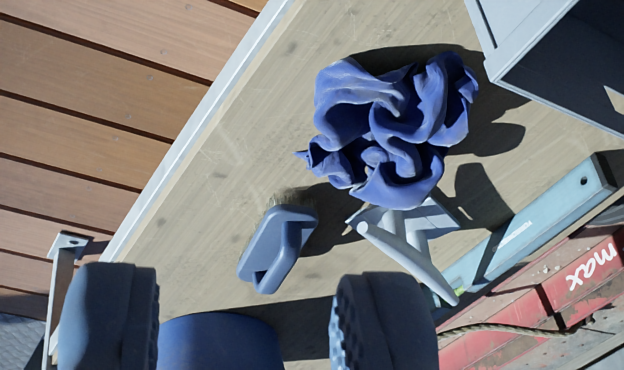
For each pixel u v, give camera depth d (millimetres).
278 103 752
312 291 1079
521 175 896
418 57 718
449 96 743
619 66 666
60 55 992
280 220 855
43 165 1182
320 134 756
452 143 754
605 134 846
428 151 787
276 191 872
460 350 2106
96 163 1187
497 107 789
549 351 2049
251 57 721
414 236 950
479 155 855
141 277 112
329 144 745
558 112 806
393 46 703
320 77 720
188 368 1029
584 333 1974
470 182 897
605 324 1943
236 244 956
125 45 991
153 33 980
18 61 991
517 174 893
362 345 108
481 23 535
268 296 1078
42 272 1438
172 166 845
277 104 753
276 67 711
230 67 753
